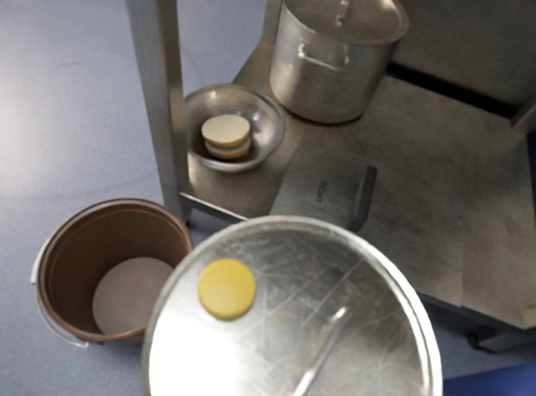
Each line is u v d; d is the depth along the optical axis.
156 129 0.501
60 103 0.908
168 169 0.573
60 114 0.888
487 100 0.895
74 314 0.548
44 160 0.808
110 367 0.601
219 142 0.628
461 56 0.835
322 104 0.721
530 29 0.742
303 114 0.757
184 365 0.324
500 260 0.640
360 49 0.614
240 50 1.132
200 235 0.760
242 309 0.338
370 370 0.344
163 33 0.373
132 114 0.921
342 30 0.627
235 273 0.356
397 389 0.338
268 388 0.323
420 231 0.636
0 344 0.596
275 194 0.652
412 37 0.842
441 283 0.585
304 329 0.357
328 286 0.386
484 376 0.413
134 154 0.852
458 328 0.725
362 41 0.609
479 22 0.767
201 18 1.200
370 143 0.758
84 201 0.766
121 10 1.164
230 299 0.341
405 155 0.753
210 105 0.695
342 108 0.732
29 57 0.985
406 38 0.849
